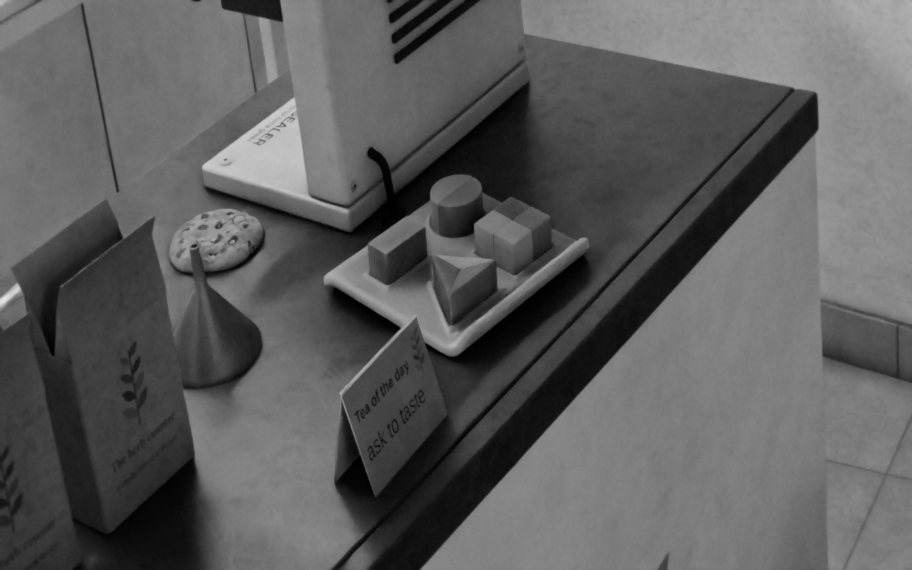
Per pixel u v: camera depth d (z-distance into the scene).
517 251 1.478
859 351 3.070
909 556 2.672
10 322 1.586
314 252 1.597
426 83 1.669
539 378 1.376
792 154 1.662
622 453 1.493
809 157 1.704
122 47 3.031
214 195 1.722
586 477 1.451
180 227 1.679
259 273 1.583
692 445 1.595
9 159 2.870
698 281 1.558
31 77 2.881
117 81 3.033
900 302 2.991
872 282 3.015
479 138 1.726
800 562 1.830
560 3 3.259
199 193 1.730
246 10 1.601
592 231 1.545
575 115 1.731
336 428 1.367
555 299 1.465
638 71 1.787
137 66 3.065
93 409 1.273
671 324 1.530
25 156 2.895
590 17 3.223
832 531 2.747
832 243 3.042
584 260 1.508
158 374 1.322
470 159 1.693
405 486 1.293
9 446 1.215
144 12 3.060
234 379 1.448
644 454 1.525
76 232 1.301
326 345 1.467
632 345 1.480
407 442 1.320
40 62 2.892
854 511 2.776
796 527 1.808
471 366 1.405
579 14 3.238
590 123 1.712
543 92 1.785
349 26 1.566
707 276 1.570
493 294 1.464
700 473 1.616
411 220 1.516
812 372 1.784
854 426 2.950
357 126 1.596
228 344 1.454
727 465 1.659
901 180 2.905
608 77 1.788
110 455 1.293
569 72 1.812
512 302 1.436
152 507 1.324
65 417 1.282
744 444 1.681
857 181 2.963
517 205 1.520
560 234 1.528
